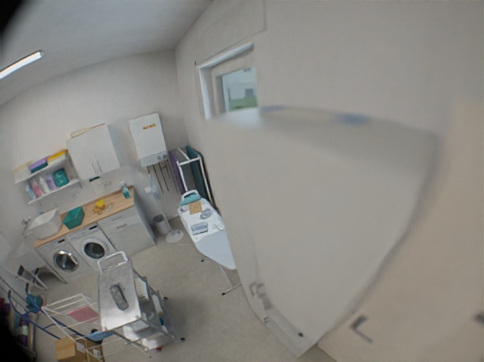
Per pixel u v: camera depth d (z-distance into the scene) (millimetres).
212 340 1268
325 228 313
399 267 417
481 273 194
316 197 307
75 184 1759
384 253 220
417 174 173
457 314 237
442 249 295
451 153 246
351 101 583
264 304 1020
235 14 838
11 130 777
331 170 261
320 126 399
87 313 793
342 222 275
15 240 955
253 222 579
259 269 733
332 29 502
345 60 528
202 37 1269
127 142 2173
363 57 472
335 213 282
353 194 241
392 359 473
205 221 1736
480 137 182
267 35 752
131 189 2360
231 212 735
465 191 233
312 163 288
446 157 271
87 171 1674
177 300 1660
